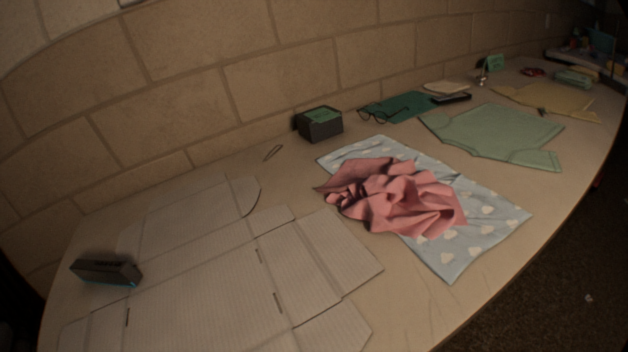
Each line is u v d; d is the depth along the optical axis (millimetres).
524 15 1136
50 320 358
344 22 757
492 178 460
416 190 400
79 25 458
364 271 353
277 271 383
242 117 773
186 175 732
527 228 348
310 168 624
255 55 696
